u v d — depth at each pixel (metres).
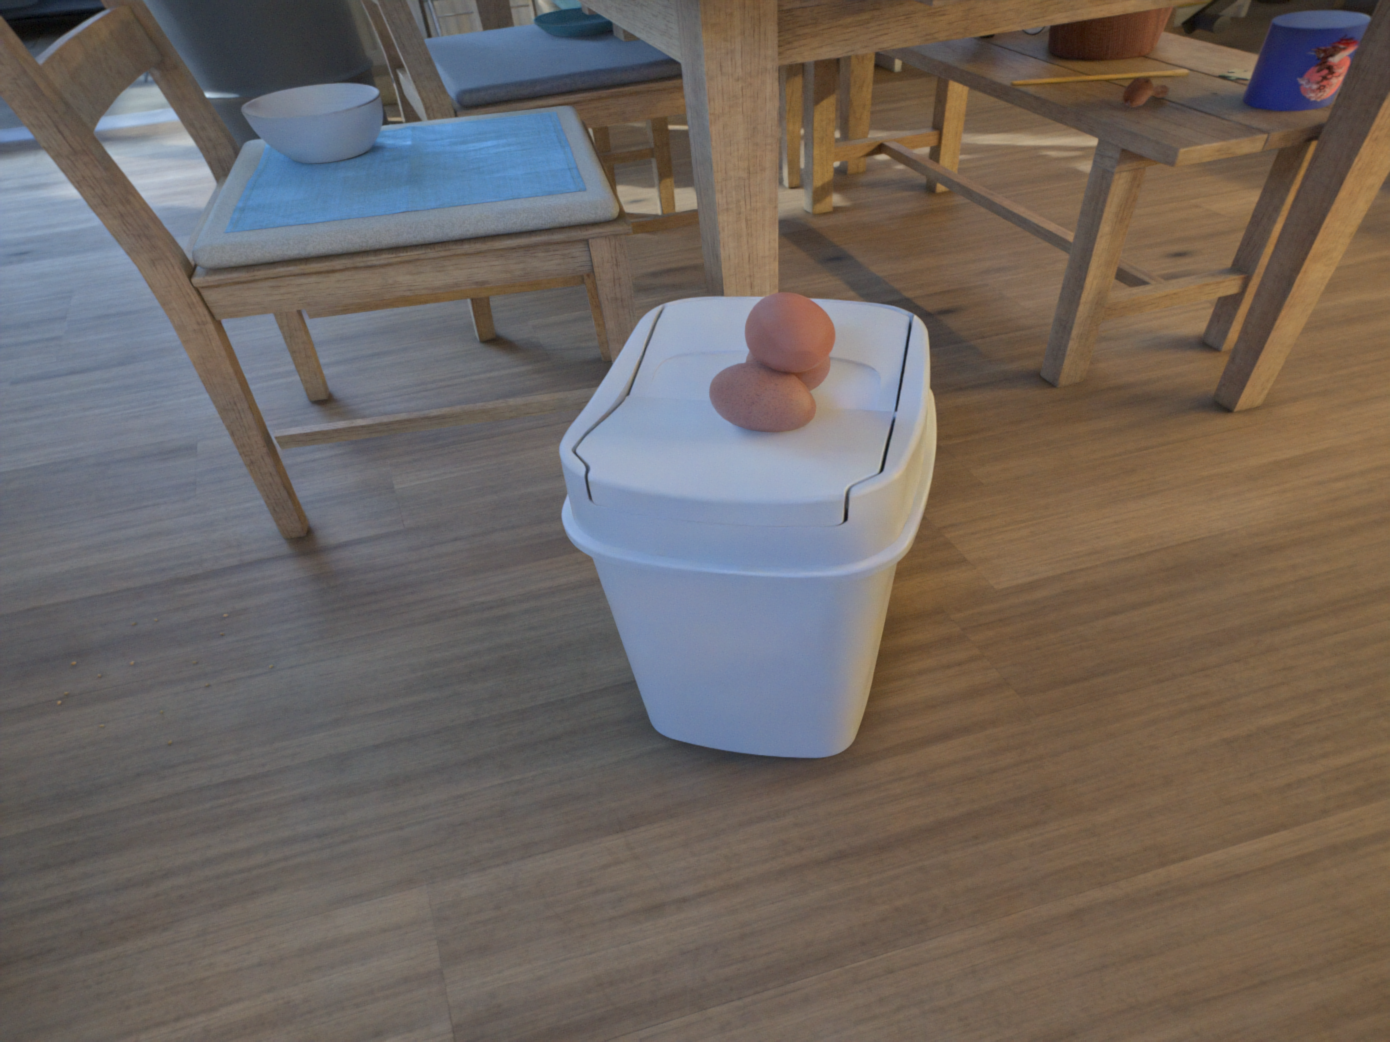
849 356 0.790
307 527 1.293
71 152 0.865
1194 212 1.910
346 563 1.232
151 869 0.899
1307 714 0.950
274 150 1.199
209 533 1.301
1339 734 0.929
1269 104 1.137
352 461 1.415
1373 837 0.844
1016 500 1.242
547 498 1.312
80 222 2.296
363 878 0.877
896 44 0.835
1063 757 0.929
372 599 1.175
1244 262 1.391
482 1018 0.772
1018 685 1.003
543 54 1.502
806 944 0.801
